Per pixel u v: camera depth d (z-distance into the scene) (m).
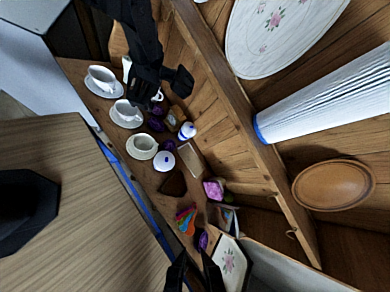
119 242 0.285
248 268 0.786
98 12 0.888
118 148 0.377
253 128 0.250
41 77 0.492
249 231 0.441
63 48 0.452
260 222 0.449
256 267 0.966
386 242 0.233
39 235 0.214
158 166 0.328
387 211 0.225
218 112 0.412
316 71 0.206
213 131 0.479
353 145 0.217
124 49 0.421
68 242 0.234
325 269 0.251
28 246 0.203
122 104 0.388
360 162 0.221
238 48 0.259
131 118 0.390
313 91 0.167
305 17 0.181
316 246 0.280
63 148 0.275
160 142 0.487
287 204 0.236
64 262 0.223
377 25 0.146
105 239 0.271
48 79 0.505
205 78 0.380
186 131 0.447
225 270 0.664
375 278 0.204
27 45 0.373
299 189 0.275
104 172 0.312
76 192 0.266
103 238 0.270
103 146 0.550
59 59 0.348
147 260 0.309
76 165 0.280
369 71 0.119
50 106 0.680
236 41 0.254
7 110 0.733
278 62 0.223
